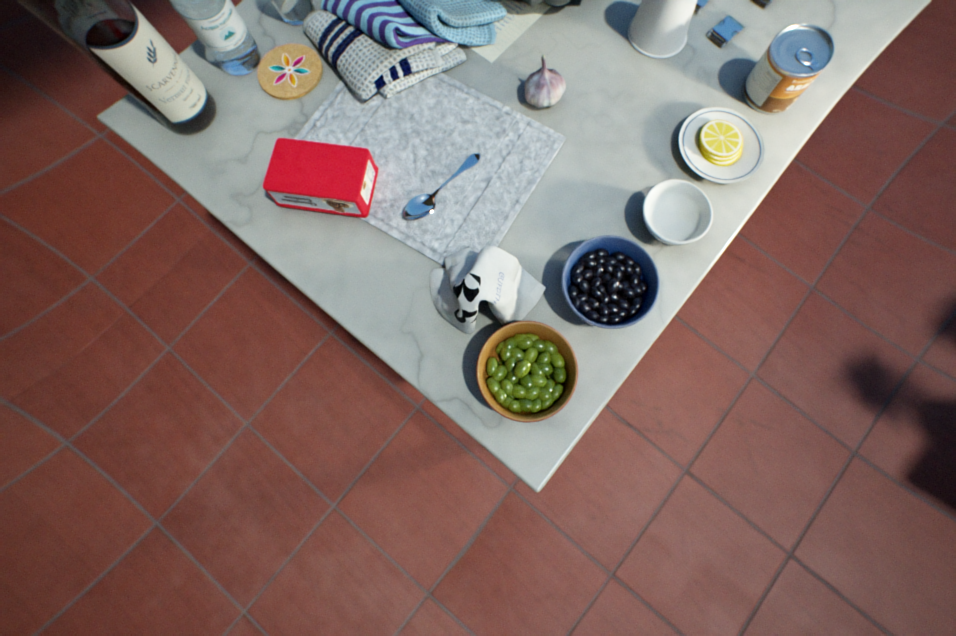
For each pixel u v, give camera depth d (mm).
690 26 751
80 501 1316
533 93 687
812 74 639
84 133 1571
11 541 1301
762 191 686
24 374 1395
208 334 1420
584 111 716
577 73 731
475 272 566
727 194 684
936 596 1266
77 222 1502
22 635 1258
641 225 674
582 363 630
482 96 717
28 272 1464
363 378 1389
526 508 1308
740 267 1463
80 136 1568
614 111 716
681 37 716
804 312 1431
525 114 715
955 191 1516
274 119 714
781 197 1517
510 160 693
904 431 1352
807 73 644
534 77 684
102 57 582
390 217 673
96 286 1454
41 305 1441
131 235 1493
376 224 671
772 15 755
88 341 1416
